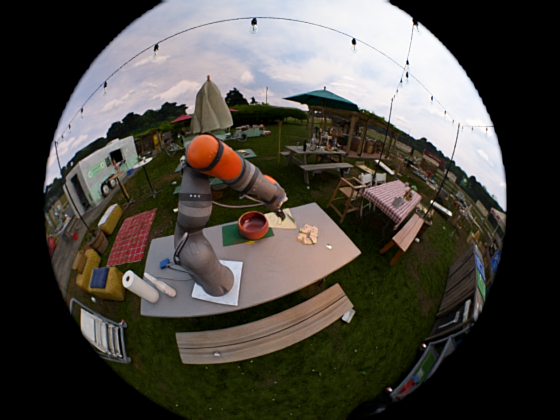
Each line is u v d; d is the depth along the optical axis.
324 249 0.974
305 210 1.354
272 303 1.212
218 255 0.901
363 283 1.317
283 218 0.842
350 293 1.240
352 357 0.578
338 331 0.886
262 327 0.707
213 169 0.363
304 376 0.498
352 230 2.096
